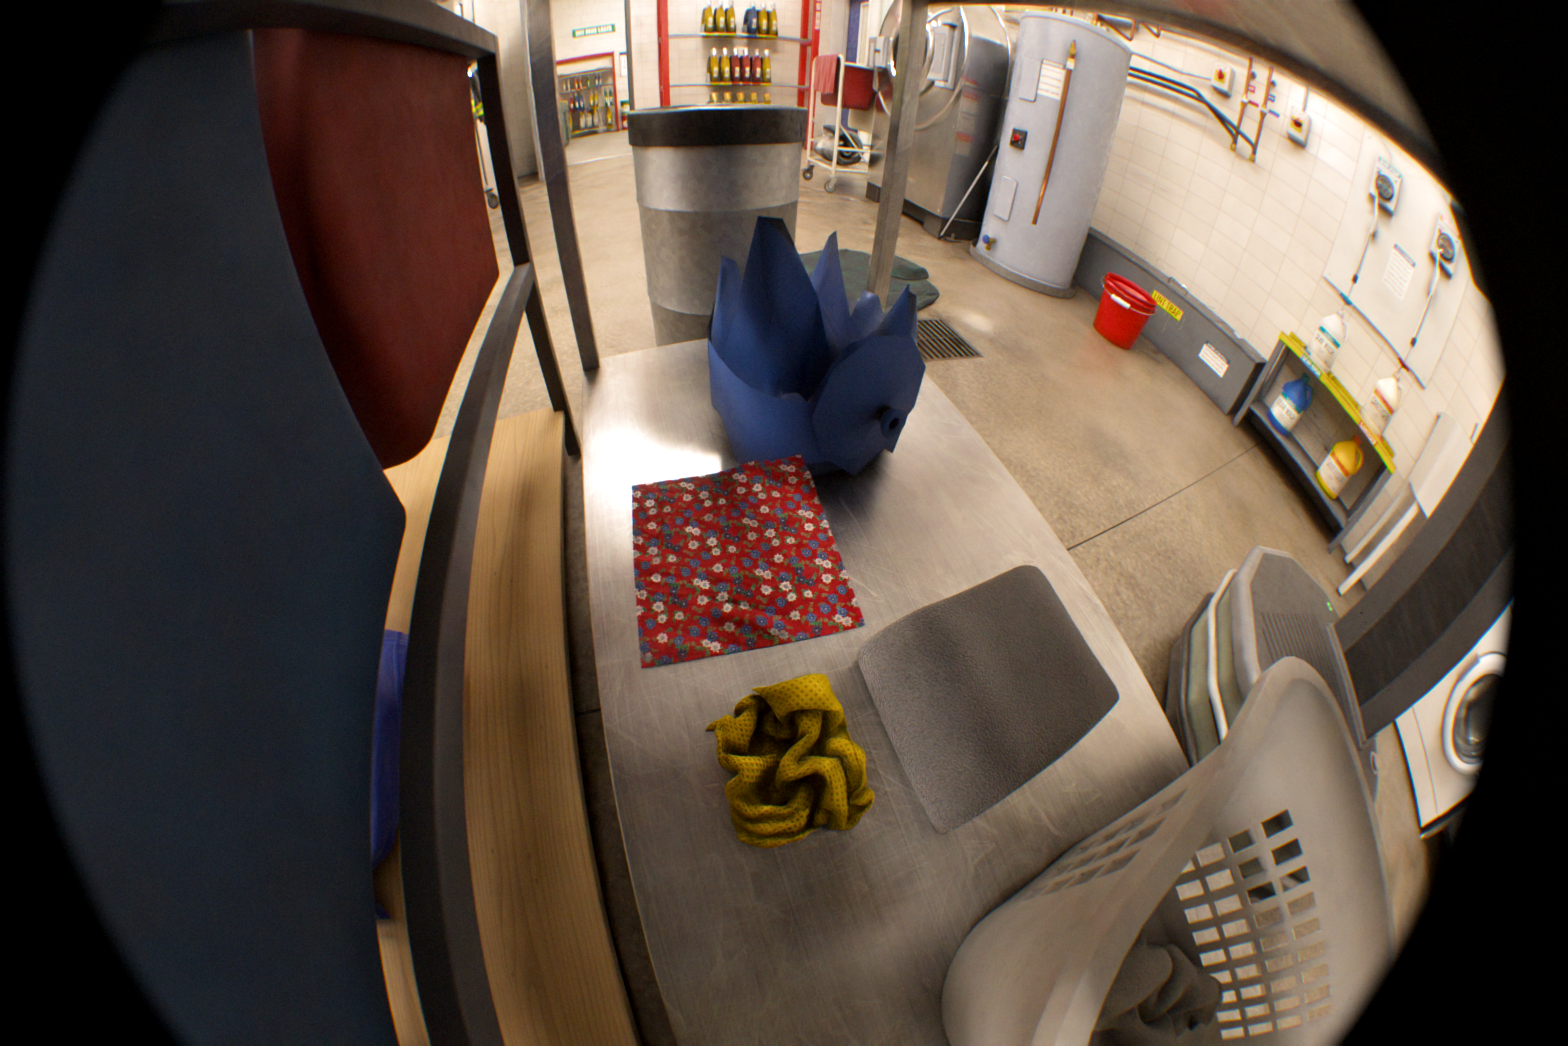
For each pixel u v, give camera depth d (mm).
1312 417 925
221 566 91
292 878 77
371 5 96
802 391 628
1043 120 1264
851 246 1886
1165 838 116
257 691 98
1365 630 244
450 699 216
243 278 96
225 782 64
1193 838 108
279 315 129
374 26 119
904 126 609
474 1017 104
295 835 91
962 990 204
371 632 202
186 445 72
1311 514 923
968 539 562
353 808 137
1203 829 109
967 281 1723
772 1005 247
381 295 241
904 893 308
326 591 165
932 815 330
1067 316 1630
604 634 467
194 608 72
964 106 1597
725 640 468
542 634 548
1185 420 1197
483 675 503
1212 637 467
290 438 145
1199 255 1345
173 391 63
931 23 1410
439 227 343
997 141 1759
